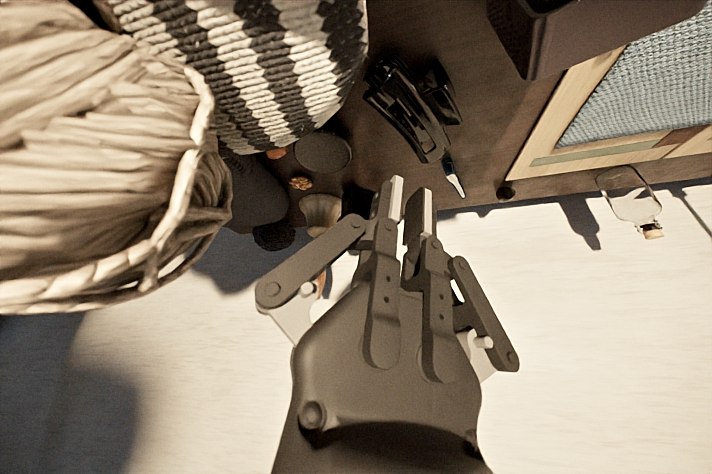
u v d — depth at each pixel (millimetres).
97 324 550
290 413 72
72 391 485
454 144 262
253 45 79
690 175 320
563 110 218
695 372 280
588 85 196
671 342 296
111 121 53
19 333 602
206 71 86
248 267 514
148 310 530
